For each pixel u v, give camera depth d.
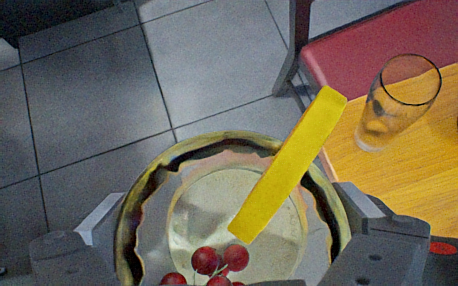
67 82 1.457
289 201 0.148
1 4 1.307
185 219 0.149
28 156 1.370
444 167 0.481
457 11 0.875
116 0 1.473
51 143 1.379
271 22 1.462
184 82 1.411
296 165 0.108
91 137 1.372
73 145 1.368
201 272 0.129
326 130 0.111
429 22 0.872
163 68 1.439
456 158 0.484
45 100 1.440
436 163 0.484
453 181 0.475
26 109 1.434
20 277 0.093
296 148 0.109
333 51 0.873
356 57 0.862
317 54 0.877
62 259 0.077
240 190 0.150
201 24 1.488
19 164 1.363
